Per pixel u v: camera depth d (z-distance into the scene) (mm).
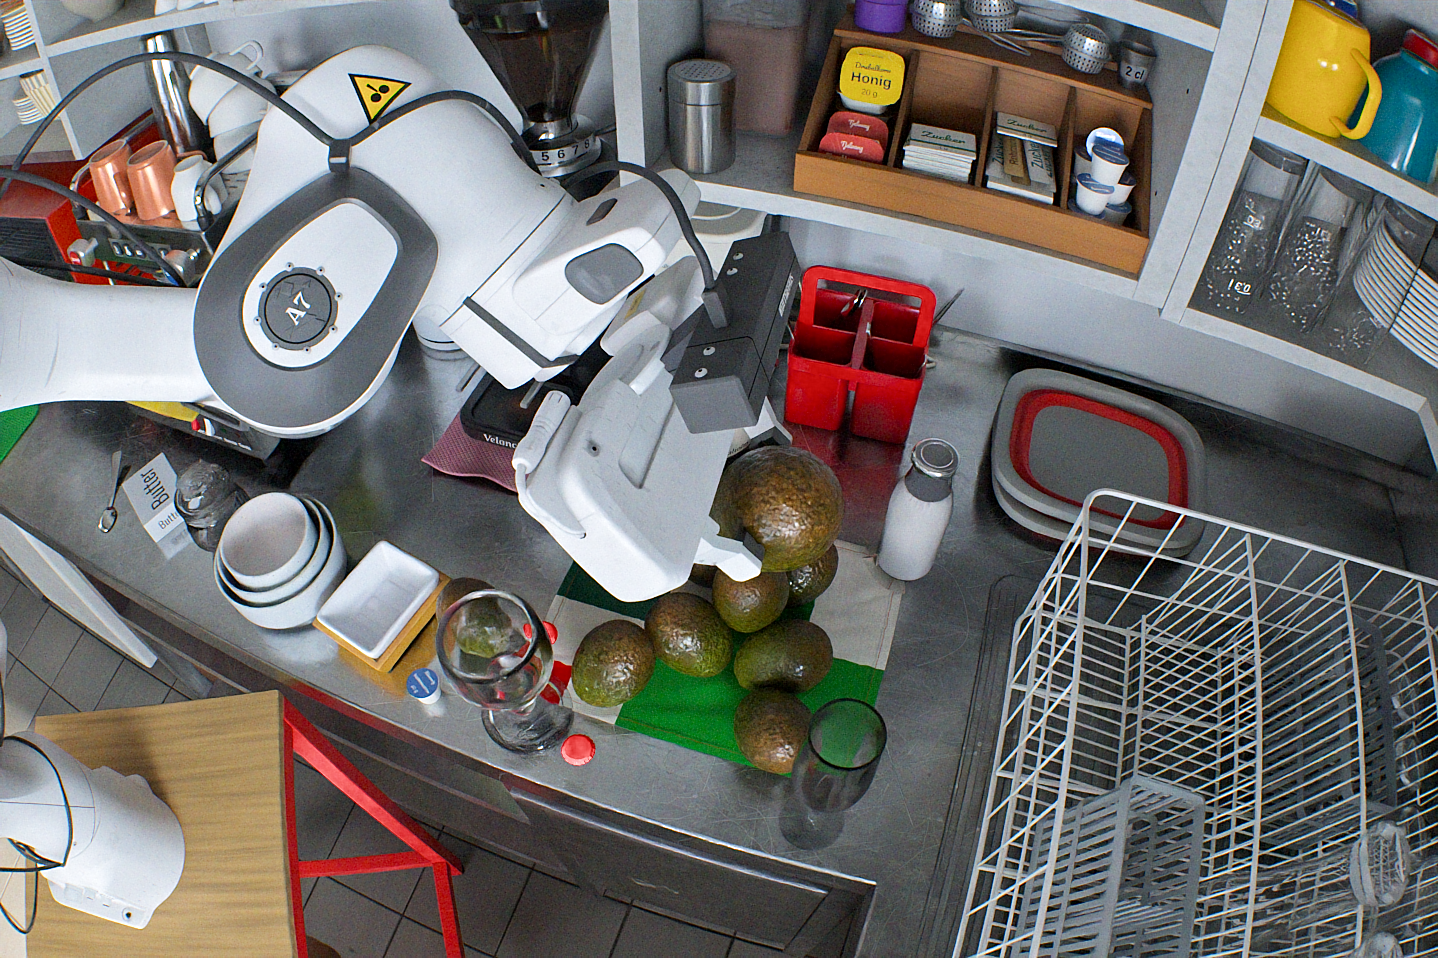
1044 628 757
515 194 339
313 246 284
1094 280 602
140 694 1645
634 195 344
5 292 275
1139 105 598
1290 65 422
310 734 884
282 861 695
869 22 641
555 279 336
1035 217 591
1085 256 599
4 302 274
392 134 306
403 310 313
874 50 640
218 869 678
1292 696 636
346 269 291
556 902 1422
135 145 949
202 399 380
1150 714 678
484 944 1356
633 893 1234
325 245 286
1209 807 643
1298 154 449
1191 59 479
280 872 686
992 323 1020
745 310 353
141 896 616
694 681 774
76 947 583
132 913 620
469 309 345
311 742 880
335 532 809
